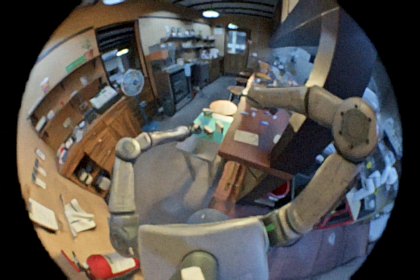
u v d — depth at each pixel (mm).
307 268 393
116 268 152
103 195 1030
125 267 205
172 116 2204
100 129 858
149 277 83
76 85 528
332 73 99
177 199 1220
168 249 133
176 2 839
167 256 123
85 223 289
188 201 1210
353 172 59
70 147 557
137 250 132
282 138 378
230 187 1320
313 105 132
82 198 542
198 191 1292
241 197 932
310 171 750
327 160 111
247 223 169
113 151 1120
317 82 157
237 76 3904
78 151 611
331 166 99
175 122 2096
